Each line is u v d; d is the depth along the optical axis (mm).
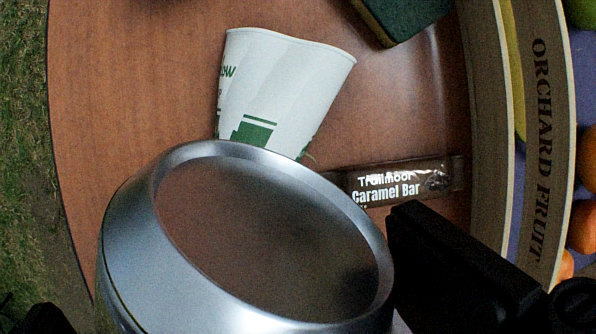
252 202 66
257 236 57
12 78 927
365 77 244
